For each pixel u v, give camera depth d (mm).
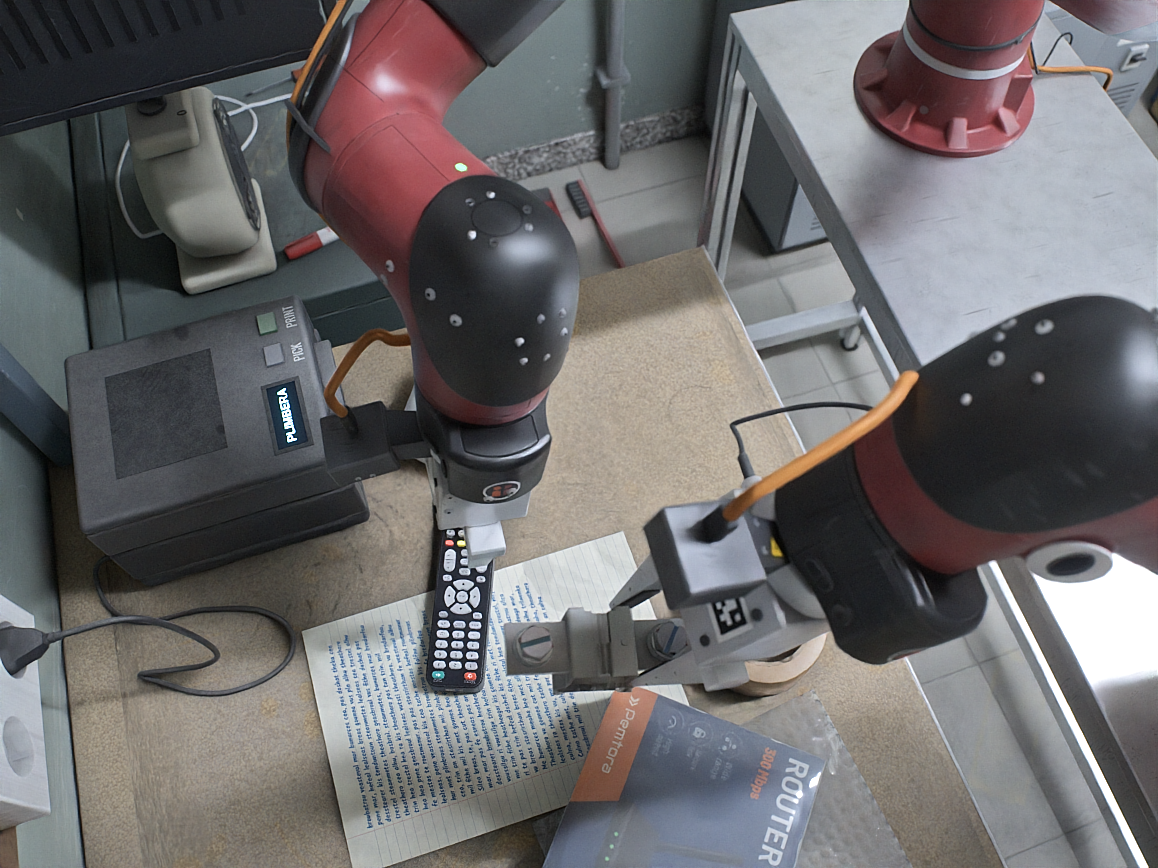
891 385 1836
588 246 2144
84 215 1269
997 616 1745
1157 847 778
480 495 592
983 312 997
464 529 694
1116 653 830
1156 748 792
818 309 1891
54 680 828
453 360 516
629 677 581
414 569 887
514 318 493
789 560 467
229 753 812
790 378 1982
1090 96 1143
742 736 756
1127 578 862
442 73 549
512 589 875
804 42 1187
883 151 1102
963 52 1017
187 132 1023
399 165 510
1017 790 1604
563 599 870
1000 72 1040
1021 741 1641
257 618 867
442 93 562
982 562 421
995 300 1004
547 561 887
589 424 955
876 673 839
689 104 2218
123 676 843
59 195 1234
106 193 1290
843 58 1173
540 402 587
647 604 867
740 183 1442
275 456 782
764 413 534
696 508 444
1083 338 363
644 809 731
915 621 419
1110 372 354
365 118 523
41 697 795
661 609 868
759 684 794
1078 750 1509
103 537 772
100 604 873
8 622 647
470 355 509
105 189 1292
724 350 994
